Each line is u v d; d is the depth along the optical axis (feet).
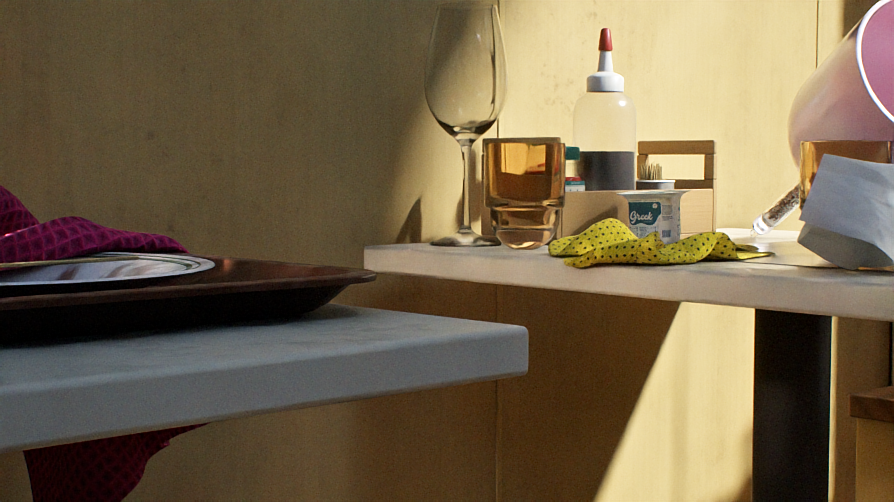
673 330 5.733
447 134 4.860
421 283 4.814
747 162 6.009
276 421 4.439
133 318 2.189
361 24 4.586
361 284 4.640
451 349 2.194
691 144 5.026
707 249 3.721
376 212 4.667
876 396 5.455
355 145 4.594
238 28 4.273
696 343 5.838
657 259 3.615
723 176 5.903
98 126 3.979
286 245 4.431
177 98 4.144
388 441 4.751
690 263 3.741
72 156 3.931
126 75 4.030
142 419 1.820
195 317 2.276
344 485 4.634
